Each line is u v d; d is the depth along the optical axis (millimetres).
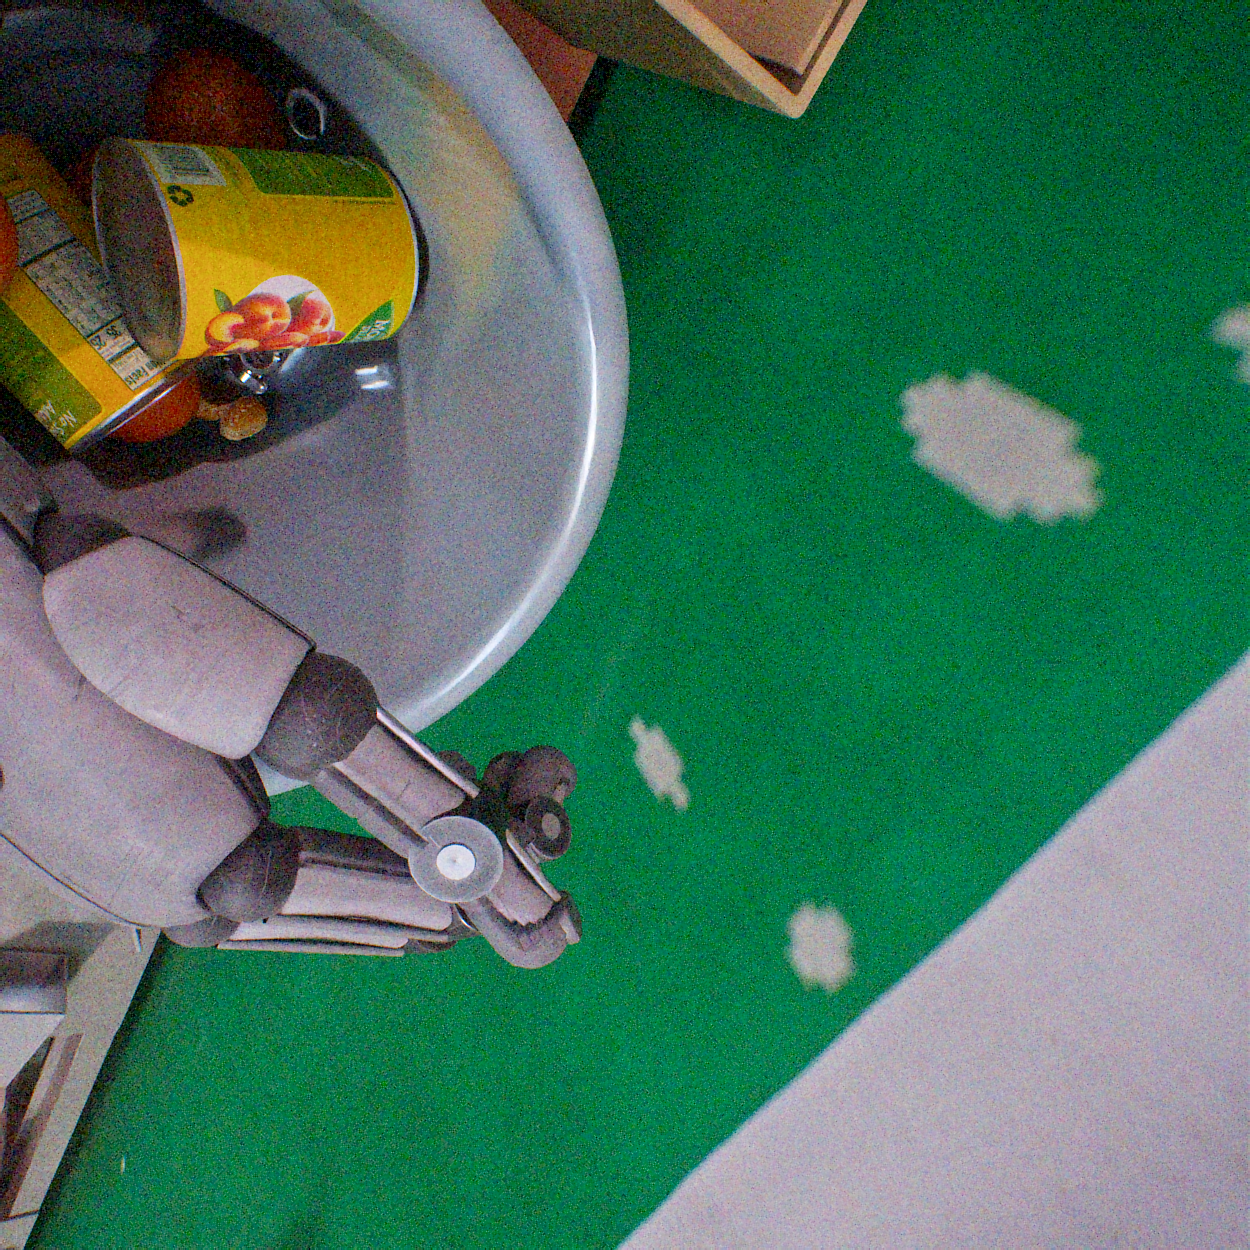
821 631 452
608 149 701
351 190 331
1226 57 341
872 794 412
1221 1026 293
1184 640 319
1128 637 334
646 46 336
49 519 111
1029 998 342
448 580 350
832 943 416
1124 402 349
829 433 469
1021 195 400
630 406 619
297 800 1023
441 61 204
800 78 303
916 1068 373
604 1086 526
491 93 211
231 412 457
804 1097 415
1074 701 346
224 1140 1034
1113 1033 317
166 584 110
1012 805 359
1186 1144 296
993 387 396
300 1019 912
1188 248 340
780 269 519
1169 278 343
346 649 355
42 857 115
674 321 594
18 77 368
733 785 483
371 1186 734
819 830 433
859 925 406
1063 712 348
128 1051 1476
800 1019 424
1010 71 416
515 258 279
